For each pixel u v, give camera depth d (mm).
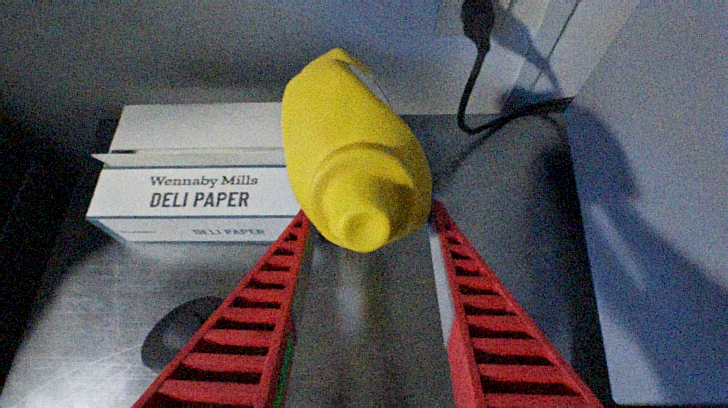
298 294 147
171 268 418
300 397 359
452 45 427
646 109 306
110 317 396
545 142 476
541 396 108
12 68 458
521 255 413
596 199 370
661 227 280
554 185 449
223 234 405
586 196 388
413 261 414
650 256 290
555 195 444
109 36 418
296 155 158
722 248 228
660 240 280
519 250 416
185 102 513
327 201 140
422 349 375
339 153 136
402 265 412
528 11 388
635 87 321
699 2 257
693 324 245
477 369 115
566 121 443
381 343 378
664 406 279
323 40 422
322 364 371
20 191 503
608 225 347
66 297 407
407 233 182
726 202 227
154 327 361
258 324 135
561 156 466
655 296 281
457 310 133
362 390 360
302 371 369
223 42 425
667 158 279
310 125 155
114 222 380
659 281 278
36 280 525
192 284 409
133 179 392
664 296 272
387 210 123
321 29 410
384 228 124
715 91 240
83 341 386
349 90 154
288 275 149
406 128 155
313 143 153
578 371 362
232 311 134
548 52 430
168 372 115
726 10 235
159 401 112
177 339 352
